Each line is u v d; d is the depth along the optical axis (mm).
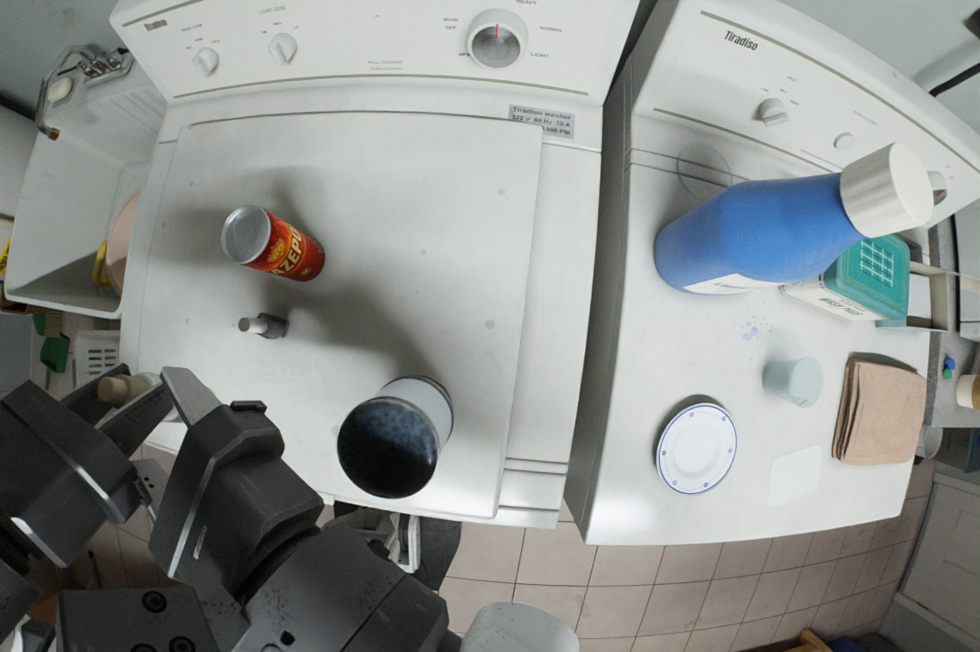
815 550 1332
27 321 1198
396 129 393
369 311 393
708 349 417
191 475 138
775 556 1332
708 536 417
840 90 280
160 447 417
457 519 417
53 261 602
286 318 393
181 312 393
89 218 692
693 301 417
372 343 393
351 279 393
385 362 393
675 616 1332
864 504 417
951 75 265
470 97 417
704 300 417
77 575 1332
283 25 319
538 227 417
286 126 393
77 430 123
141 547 1332
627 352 417
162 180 417
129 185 772
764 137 391
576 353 417
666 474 402
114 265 674
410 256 393
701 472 409
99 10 341
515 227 393
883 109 272
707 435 411
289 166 393
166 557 137
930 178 311
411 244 393
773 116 337
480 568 1332
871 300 312
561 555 1332
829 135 346
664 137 417
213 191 393
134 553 1332
